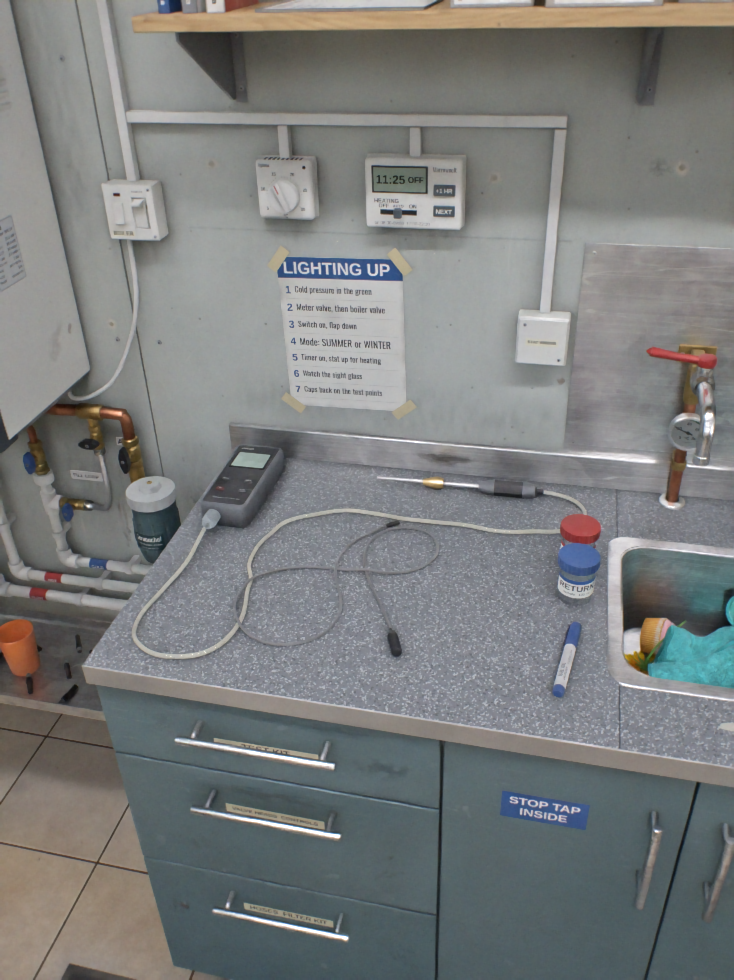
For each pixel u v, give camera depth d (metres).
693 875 1.125
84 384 1.649
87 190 1.435
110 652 1.193
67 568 1.931
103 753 2.162
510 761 1.089
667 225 1.257
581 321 1.360
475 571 1.318
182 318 1.523
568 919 1.237
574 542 1.271
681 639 1.324
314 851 1.291
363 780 1.176
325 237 1.384
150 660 1.178
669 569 1.362
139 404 1.644
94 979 1.691
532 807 1.126
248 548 1.384
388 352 1.465
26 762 2.146
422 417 1.519
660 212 1.249
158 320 1.537
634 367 1.380
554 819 1.128
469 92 1.222
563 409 1.450
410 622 1.226
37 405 1.459
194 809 1.235
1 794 2.068
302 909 1.383
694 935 1.191
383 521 1.436
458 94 1.227
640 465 1.459
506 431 1.496
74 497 1.811
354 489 1.520
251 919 1.358
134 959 1.725
